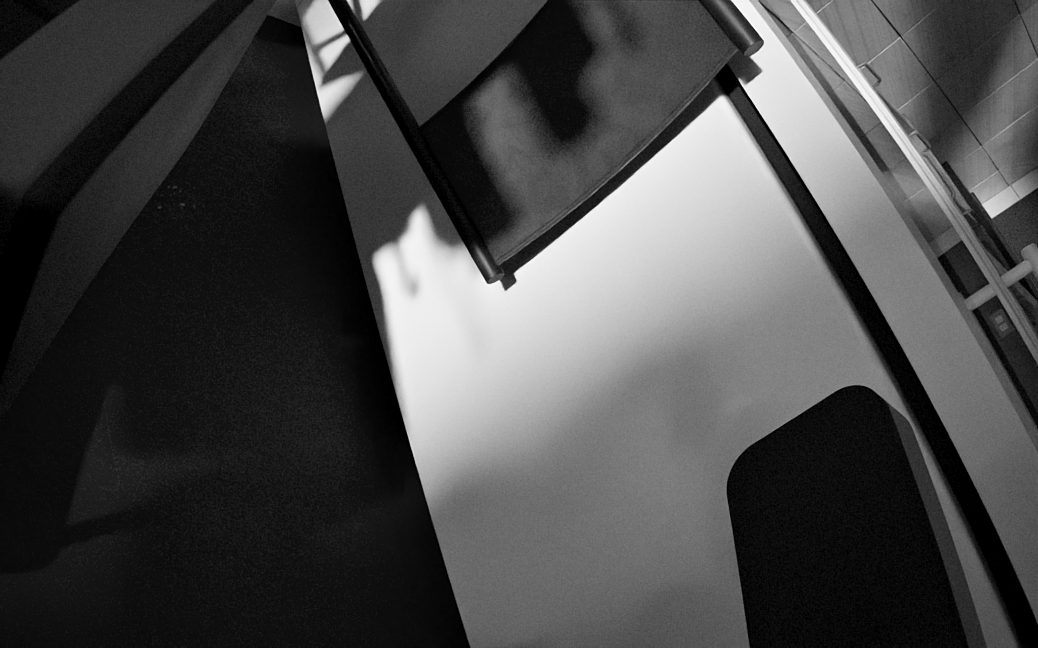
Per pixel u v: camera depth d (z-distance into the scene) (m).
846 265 0.534
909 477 0.070
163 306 0.784
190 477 0.701
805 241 0.547
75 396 0.662
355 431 0.870
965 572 0.438
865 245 0.513
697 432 0.593
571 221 0.712
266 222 0.955
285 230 0.971
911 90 2.160
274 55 1.161
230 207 0.927
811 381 0.532
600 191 0.691
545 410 0.708
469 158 0.724
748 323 0.573
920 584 0.063
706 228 0.608
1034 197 2.969
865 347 0.507
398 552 0.816
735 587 0.553
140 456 0.677
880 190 0.509
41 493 0.593
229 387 0.787
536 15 0.668
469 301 0.799
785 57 0.571
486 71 0.709
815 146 0.547
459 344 0.803
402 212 0.901
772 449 0.087
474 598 0.745
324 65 1.085
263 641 0.658
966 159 2.689
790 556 0.077
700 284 0.607
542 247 0.734
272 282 0.908
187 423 0.730
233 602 0.660
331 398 0.873
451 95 0.862
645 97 0.612
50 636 0.534
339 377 0.898
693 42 0.572
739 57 0.601
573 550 0.666
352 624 0.729
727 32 0.542
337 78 1.052
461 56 0.858
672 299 0.624
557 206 0.676
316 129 1.130
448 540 0.781
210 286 0.841
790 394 0.542
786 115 0.567
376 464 0.864
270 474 0.763
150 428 0.699
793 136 0.561
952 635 0.058
